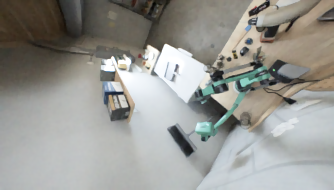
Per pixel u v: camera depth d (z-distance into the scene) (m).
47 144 0.299
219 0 1.343
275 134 0.291
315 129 0.206
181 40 2.093
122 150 0.476
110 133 0.519
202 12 1.636
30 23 0.859
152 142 0.610
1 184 0.230
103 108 0.634
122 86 0.679
